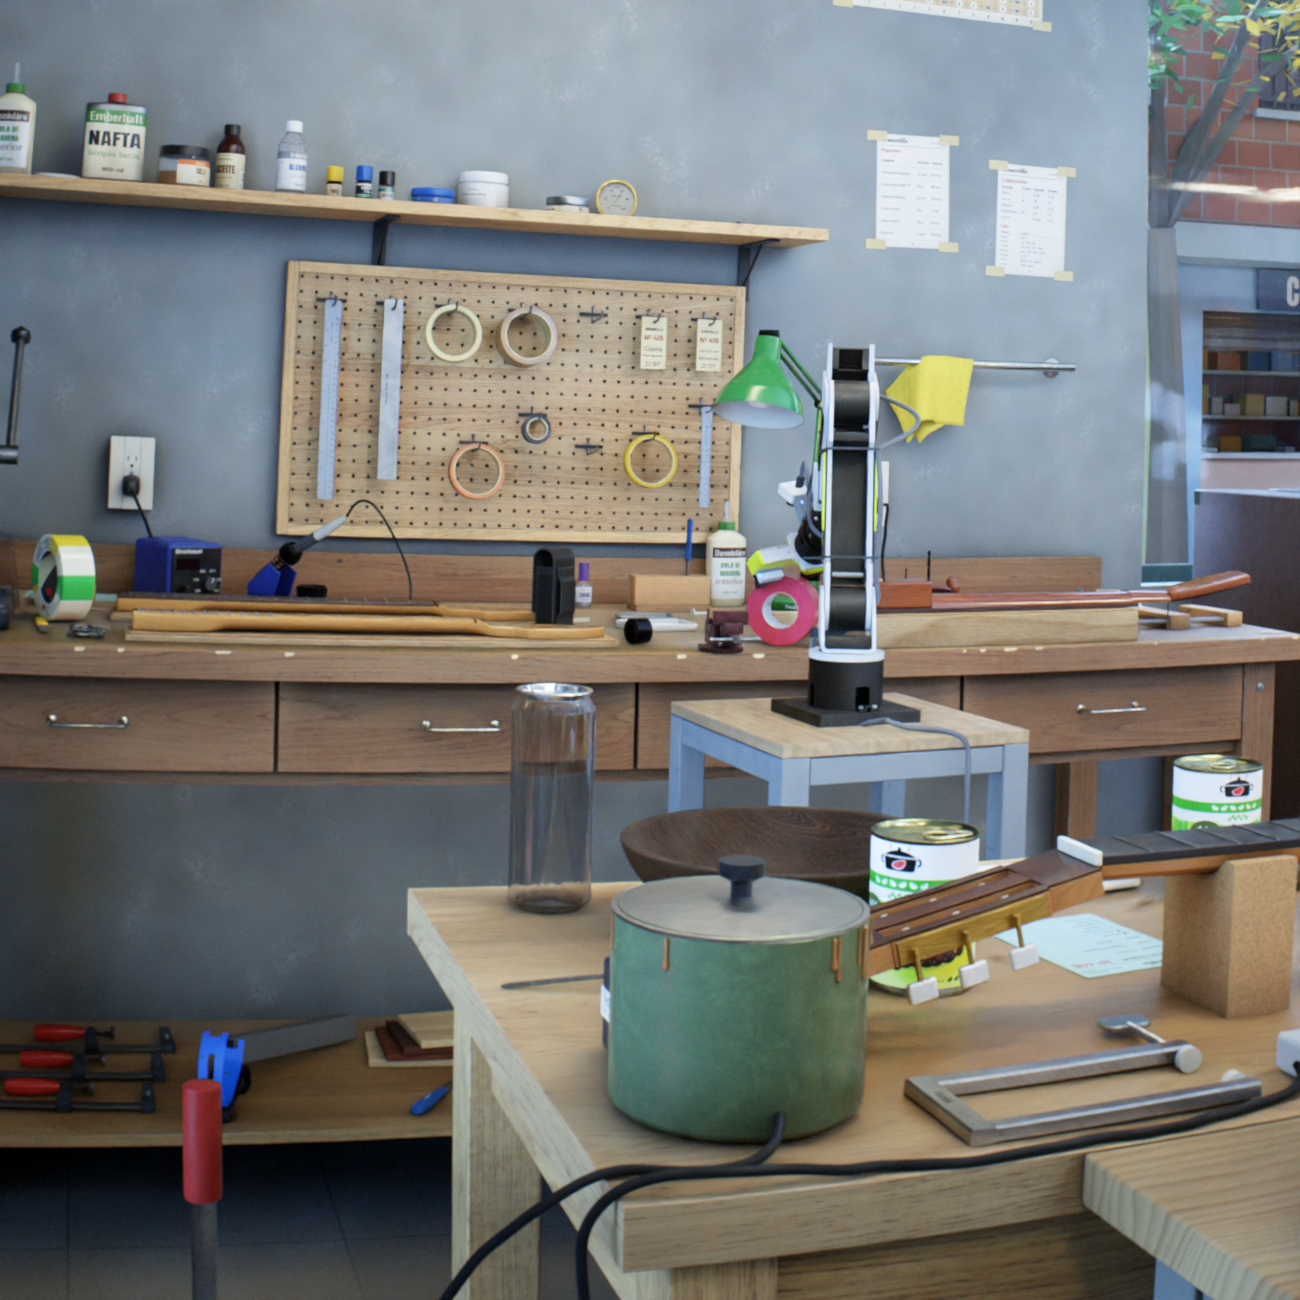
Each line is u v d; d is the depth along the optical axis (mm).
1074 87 3750
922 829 1295
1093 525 3657
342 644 2550
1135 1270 985
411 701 2544
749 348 3459
